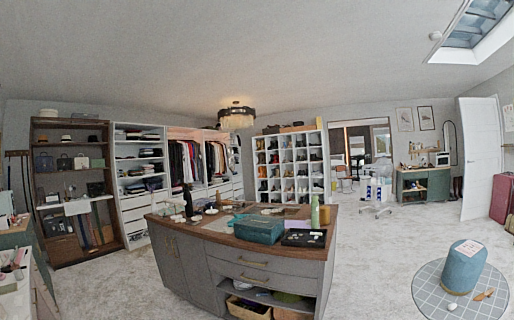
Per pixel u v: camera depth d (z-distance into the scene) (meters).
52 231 1.259
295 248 0.801
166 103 3.040
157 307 1.172
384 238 2.099
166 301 1.283
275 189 4.628
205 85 2.492
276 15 1.144
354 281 1.418
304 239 0.874
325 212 1.026
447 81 1.895
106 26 0.852
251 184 5.334
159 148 2.995
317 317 0.724
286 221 1.174
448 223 1.771
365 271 1.525
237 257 0.943
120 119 2.747
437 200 2.793
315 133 4.439
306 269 0.760
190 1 0.896
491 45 0.629
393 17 0.953
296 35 1.422
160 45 1.333
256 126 5.192
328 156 4.310
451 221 1.779
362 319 0.905
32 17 0.325
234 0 0.955
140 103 2.770
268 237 0.857
